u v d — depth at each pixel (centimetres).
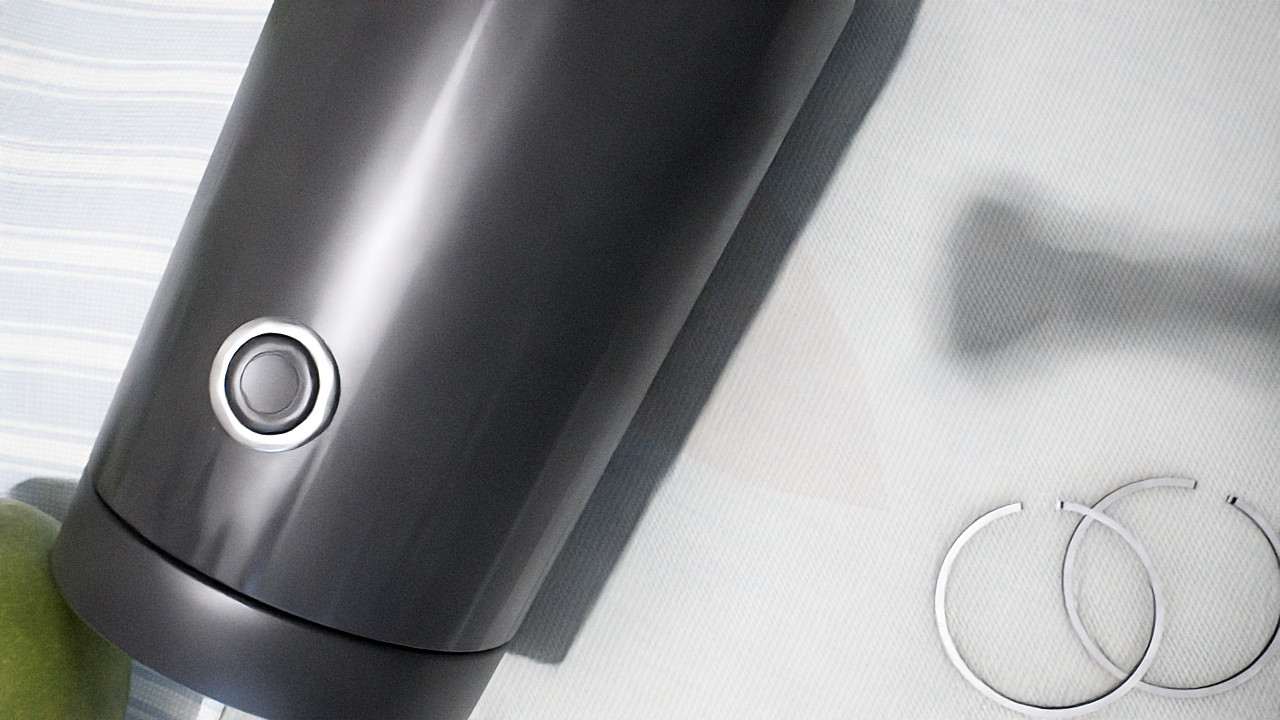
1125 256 24.8
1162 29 25.2
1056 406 24.8
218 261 18.1
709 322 25.8
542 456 18.9
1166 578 24.2
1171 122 25.0
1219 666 23.9
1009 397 24.9
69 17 28.1
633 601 25.4
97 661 23.0
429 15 17.0
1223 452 24.3
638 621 25.4
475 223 17.2
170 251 27.2
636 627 25.4
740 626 25.1
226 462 17.5
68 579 18.8
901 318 25.3
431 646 18.9
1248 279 24.5
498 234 17.3
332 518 17.6
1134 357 24.6
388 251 17.2
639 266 18.6
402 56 17.1
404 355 17.3
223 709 26.3
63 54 28.0
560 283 17.8
